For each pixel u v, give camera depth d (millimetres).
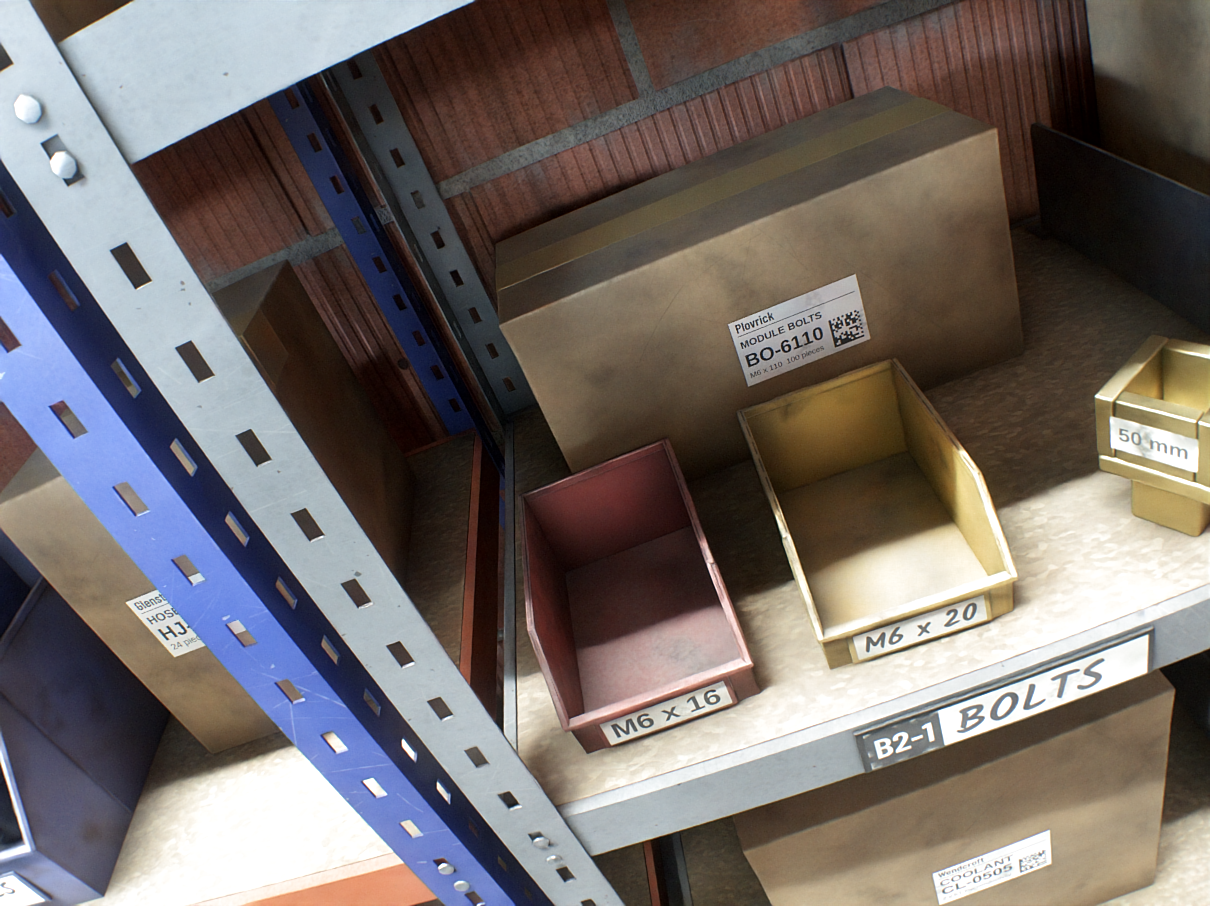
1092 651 399
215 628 349
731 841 835
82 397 289
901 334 581
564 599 555
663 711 447
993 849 580
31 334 276
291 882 463
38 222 284
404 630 357
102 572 489
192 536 324
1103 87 654
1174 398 429
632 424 595
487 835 475
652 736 458
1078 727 518
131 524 319
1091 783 554
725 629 497
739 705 453
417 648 363
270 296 605
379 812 421
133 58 236
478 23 667
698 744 443
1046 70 715
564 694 457
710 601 520
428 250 730
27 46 229
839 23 687
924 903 607
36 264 276
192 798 548
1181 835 670
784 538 435
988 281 567
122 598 500
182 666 533
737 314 560
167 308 275
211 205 725
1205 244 508
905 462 553
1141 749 541
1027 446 525
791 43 693
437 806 428
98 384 289
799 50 696
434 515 722
